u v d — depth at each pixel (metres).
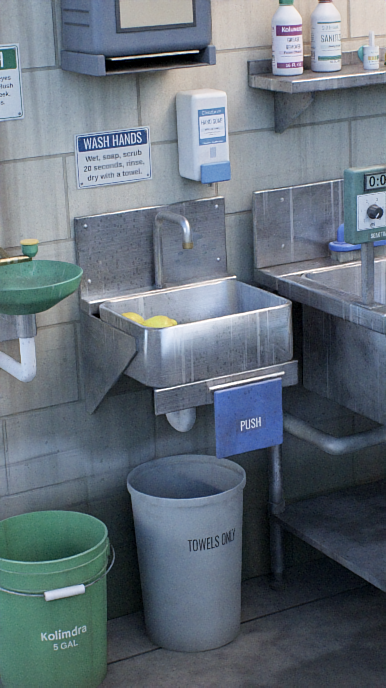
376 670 3.454
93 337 3.454
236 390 3.313
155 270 3.537
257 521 3.914
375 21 3.725
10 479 3.516
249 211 3.672
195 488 3.716
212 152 3.469
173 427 3.711
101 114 3.409
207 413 3.753
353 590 3.861
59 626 3.316
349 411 3.981
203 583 3.512
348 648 3.561
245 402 3.333
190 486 3.716
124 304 3.474
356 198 3.136
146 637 3.658
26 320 3.203
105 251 3.482
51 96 3.337
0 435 3.475
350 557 3.543
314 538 3.658
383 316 3.198
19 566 3.265
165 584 3.524
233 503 3.500
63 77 3.340
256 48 3.572
